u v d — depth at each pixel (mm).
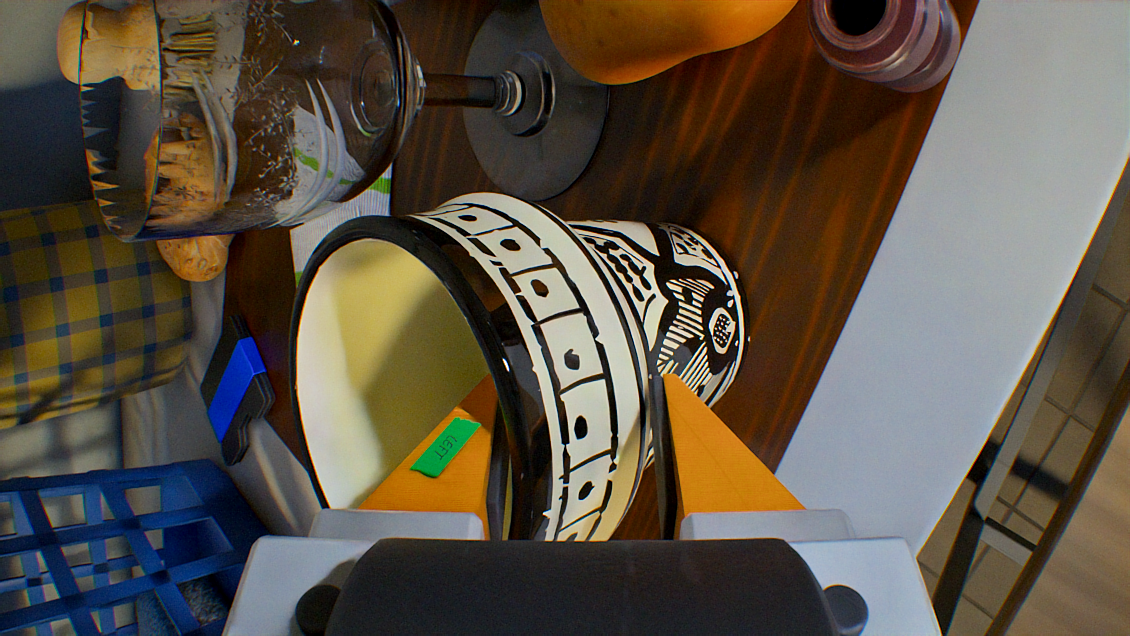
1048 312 166
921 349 188
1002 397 177
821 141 195
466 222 144
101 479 415
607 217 244
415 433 189
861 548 84
